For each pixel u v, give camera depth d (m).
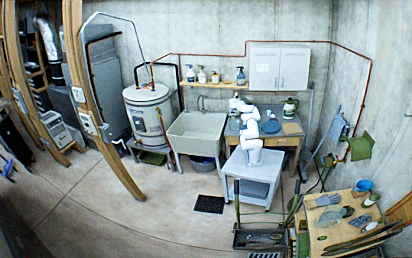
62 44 1.758
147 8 2.263
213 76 2.191
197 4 2.227
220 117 2.189
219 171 1.808
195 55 2.298
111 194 1.137
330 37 2.195
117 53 2.357
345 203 0.735
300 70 1.985
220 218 1.130
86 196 0.859
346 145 1.435
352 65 1.602
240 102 1.981
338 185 1.295
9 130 0.703
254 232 0.779
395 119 0.899
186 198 1.413
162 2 2.245
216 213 1.209
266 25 2.216
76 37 1.008
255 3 2.194
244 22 2.224
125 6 2.276
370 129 1.140
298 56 1.969
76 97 1.006
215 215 1.176
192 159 2.049
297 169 1.998
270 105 2.296
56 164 1.194
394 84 0.988
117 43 2.340
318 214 0.675
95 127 1.049
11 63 1.090
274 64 1.990
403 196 0.455
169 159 1.850
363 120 1.268
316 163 2.077
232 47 2.264
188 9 2.239
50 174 0.851
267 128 1.821
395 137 0.842
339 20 1.946
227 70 2.299
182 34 2.277
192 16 2.246
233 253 0.433
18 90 1.087
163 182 1.634
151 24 2.283
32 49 2.182
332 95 1.998
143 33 2.303
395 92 0.964
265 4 2.190
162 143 1.926
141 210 1.024
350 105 1.537
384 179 0.743
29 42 2.242
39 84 2.026
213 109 2.373
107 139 1.077
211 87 2.336
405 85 0.884
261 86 2.025
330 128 1.897
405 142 0.737
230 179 1.830
